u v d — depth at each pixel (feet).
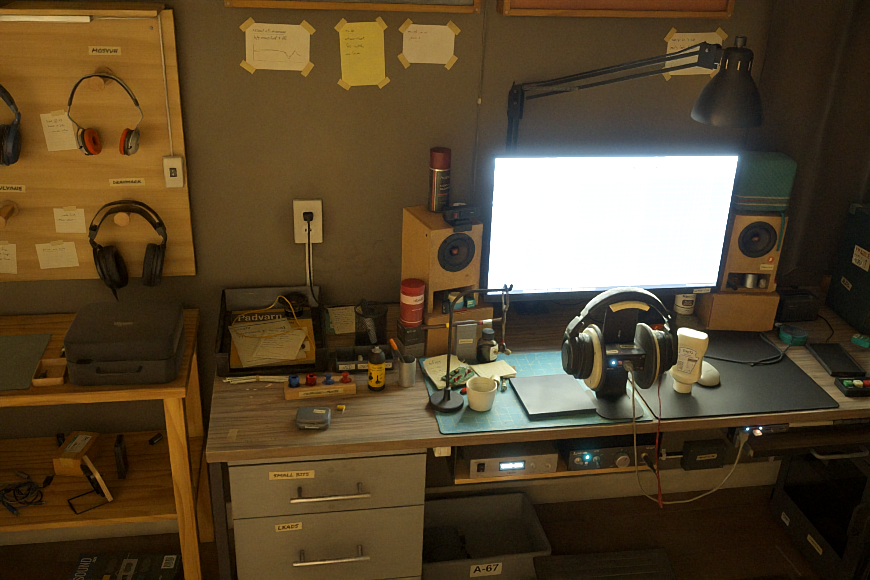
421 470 6.077
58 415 7.630
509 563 7.826
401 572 6.462
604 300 5.818
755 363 6.831
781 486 8.615
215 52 6.522
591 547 8.385
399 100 6.917
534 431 5.893
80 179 6.662
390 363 6.531
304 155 6.983
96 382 6.144
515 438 5.891
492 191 6.460
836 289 7.743
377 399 6.185
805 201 7.698
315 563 6.101
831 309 7.858
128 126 6.549
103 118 6.493
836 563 7.761
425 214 6.729
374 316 6.692
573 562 7.649
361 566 6.371
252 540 6.098
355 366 6.493
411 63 6.805
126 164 6.671
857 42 7.211
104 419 7.724
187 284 7.297
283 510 6.029
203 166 6.884
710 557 8.313
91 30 6.211
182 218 6.933
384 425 5.888
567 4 6.622
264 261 7.323
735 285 7.216
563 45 6.944
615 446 6.131
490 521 8.656
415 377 6.484
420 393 6.280
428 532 8.477
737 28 7.123
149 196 6.810
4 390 6.061
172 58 6.389
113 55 6.311
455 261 6.627
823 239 7.966
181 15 6.367
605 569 7.622
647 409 6.196
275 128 6.849
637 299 5.839
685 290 7.080
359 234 7.361
